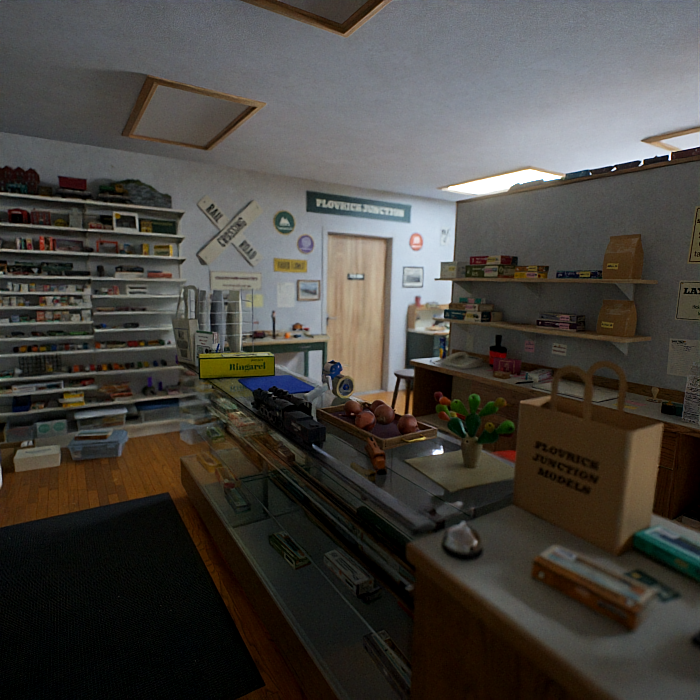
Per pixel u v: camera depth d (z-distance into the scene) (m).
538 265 2.780
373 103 2.991
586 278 2.561
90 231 4.105
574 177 2.808
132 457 3.793
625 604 0.756
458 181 5.206
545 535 1.034
